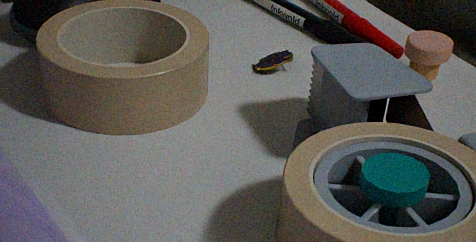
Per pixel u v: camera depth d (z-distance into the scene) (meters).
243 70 0.591
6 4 0.655
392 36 0.640
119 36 0.578
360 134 0.441
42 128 0.524
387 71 0.482
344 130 0.444
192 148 0.514
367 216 0.398
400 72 0.482
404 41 0.635
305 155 0.424
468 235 0.381
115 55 0.587
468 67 0.607
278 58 0.586
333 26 0.622
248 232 0.454
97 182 0.484
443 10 2.196
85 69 0.498
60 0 0.587
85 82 0.498
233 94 0.565
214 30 0.637
